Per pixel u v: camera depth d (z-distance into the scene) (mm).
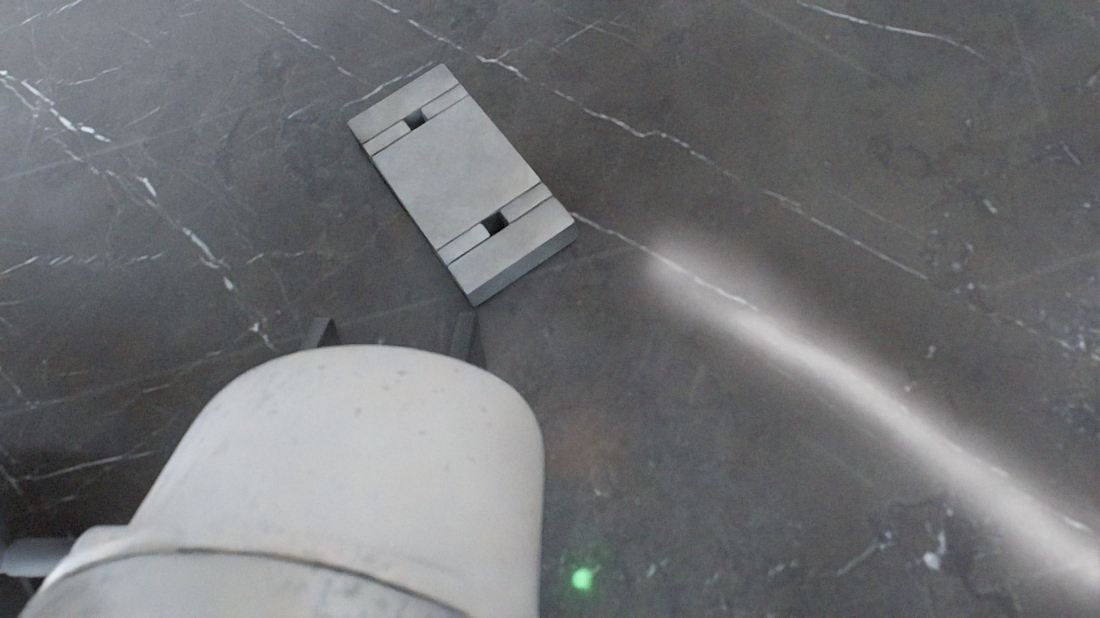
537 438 132
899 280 209
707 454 197
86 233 261
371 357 126
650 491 195
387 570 83
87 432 228
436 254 232
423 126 243
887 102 234
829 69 243
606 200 235
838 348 203
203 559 79
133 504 215
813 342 205
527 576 108
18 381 239
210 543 80
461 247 221
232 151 267
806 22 253
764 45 251
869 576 179
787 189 227
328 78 275
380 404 116
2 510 221
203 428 121
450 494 106
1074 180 214
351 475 104
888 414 194
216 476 106
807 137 233
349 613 77
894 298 207
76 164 276
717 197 229
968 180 219
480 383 129
